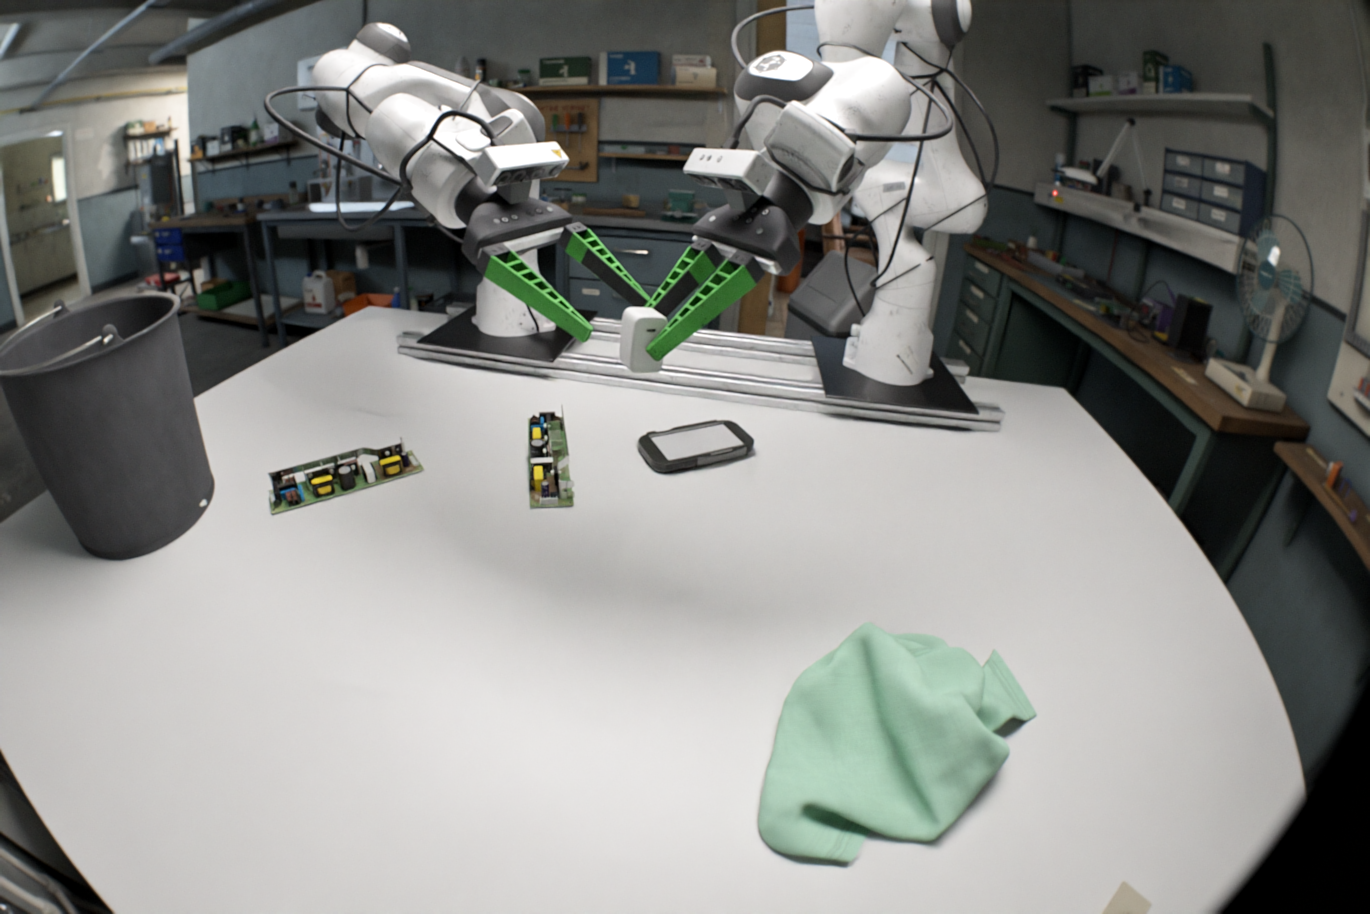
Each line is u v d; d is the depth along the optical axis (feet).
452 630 1.467
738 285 1.331
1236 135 2.190
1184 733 0.532
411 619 1.490
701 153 1.414
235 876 0.551
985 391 3.020
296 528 1.825
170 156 11.056
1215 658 0.689
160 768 0.746
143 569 1.423
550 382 3.159
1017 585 1.457
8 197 13.764
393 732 1.094
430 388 3.042
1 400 6.699
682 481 2.255
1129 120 3.543
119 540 1.401
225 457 2.211
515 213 1.532
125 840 0.475
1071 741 0.786
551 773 1.031
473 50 8.689
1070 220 6.312
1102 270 5.400
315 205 9.909
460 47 8.729
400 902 0.633
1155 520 1.535
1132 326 3.469
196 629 1.255
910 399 2.625
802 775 0.935
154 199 11.040
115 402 1.331
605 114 8.506
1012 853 0.551
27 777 0.424
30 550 1.259
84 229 13.928
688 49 7.727
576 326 1.350
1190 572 1.143
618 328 3.728
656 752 1.093
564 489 2.122
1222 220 2.399
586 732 1.154
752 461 2.391
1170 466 3.472
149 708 0.911
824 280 6.239
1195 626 0.886
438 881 0.708
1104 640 1.073
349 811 0.839
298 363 3.311
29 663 0.798
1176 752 0.494
